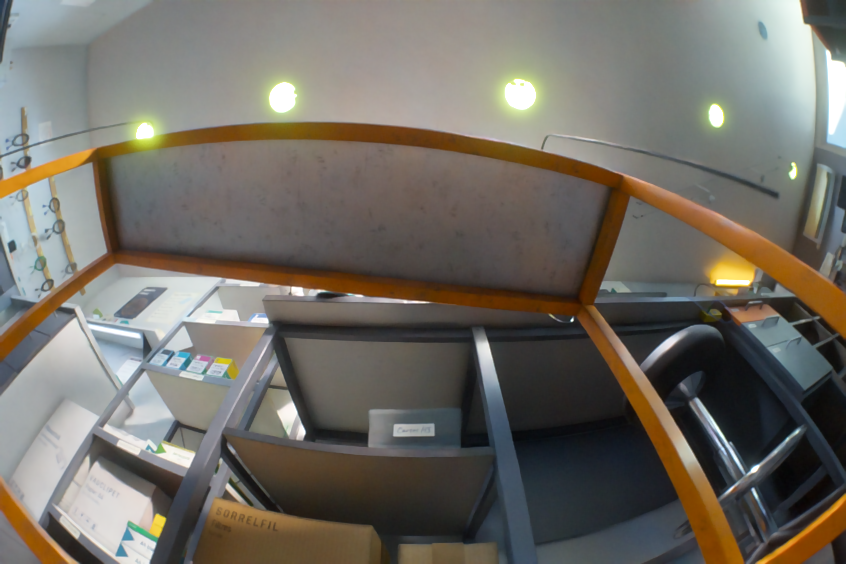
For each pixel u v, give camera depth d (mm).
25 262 1013
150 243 525
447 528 687
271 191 487
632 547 594
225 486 547
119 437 549
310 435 1014
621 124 1669
